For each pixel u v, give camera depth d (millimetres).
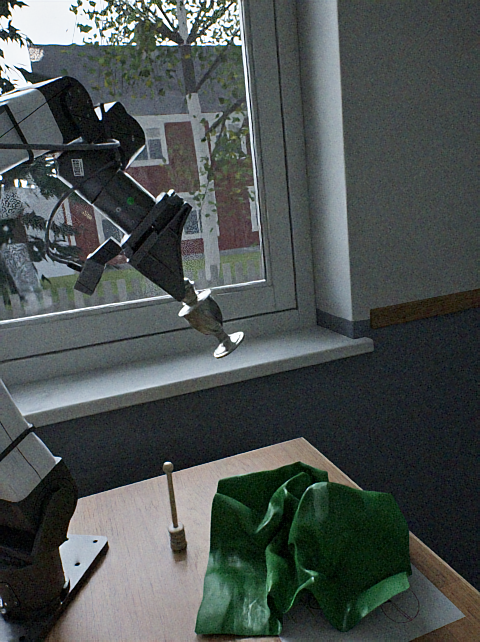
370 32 938
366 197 1000
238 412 991
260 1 1012
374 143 984
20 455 500
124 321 1036
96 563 607
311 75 1028
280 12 1026
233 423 992
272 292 1139
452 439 1200
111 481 927
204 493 730
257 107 1054
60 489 527
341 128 960
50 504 516
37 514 512
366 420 1103
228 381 938
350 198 988
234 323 1117
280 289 1145
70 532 675
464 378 1177
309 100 1052
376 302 1054
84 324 1010
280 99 1071
